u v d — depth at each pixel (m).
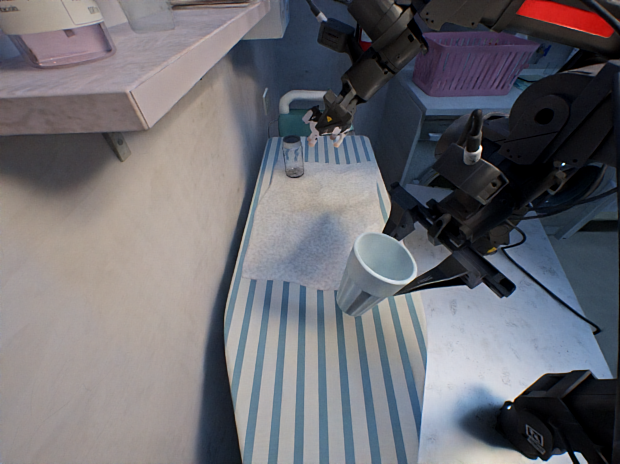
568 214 1.492
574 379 0.271
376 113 1.600
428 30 1.266
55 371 0.189
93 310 0.225
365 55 0.358
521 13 0.276
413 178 1.311
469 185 0.184
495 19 0.284
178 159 0.372
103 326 0.235
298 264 0.482
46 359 0.183
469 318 0.482
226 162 0.582
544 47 1.280
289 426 0.312
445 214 0.248
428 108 0.979
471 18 0.286
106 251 0.240
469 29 1.258
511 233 0.629
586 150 0.178
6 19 0.111
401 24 0.303
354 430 0.308
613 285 1.396
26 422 0.168
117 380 0.251
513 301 0.503
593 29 0.272
